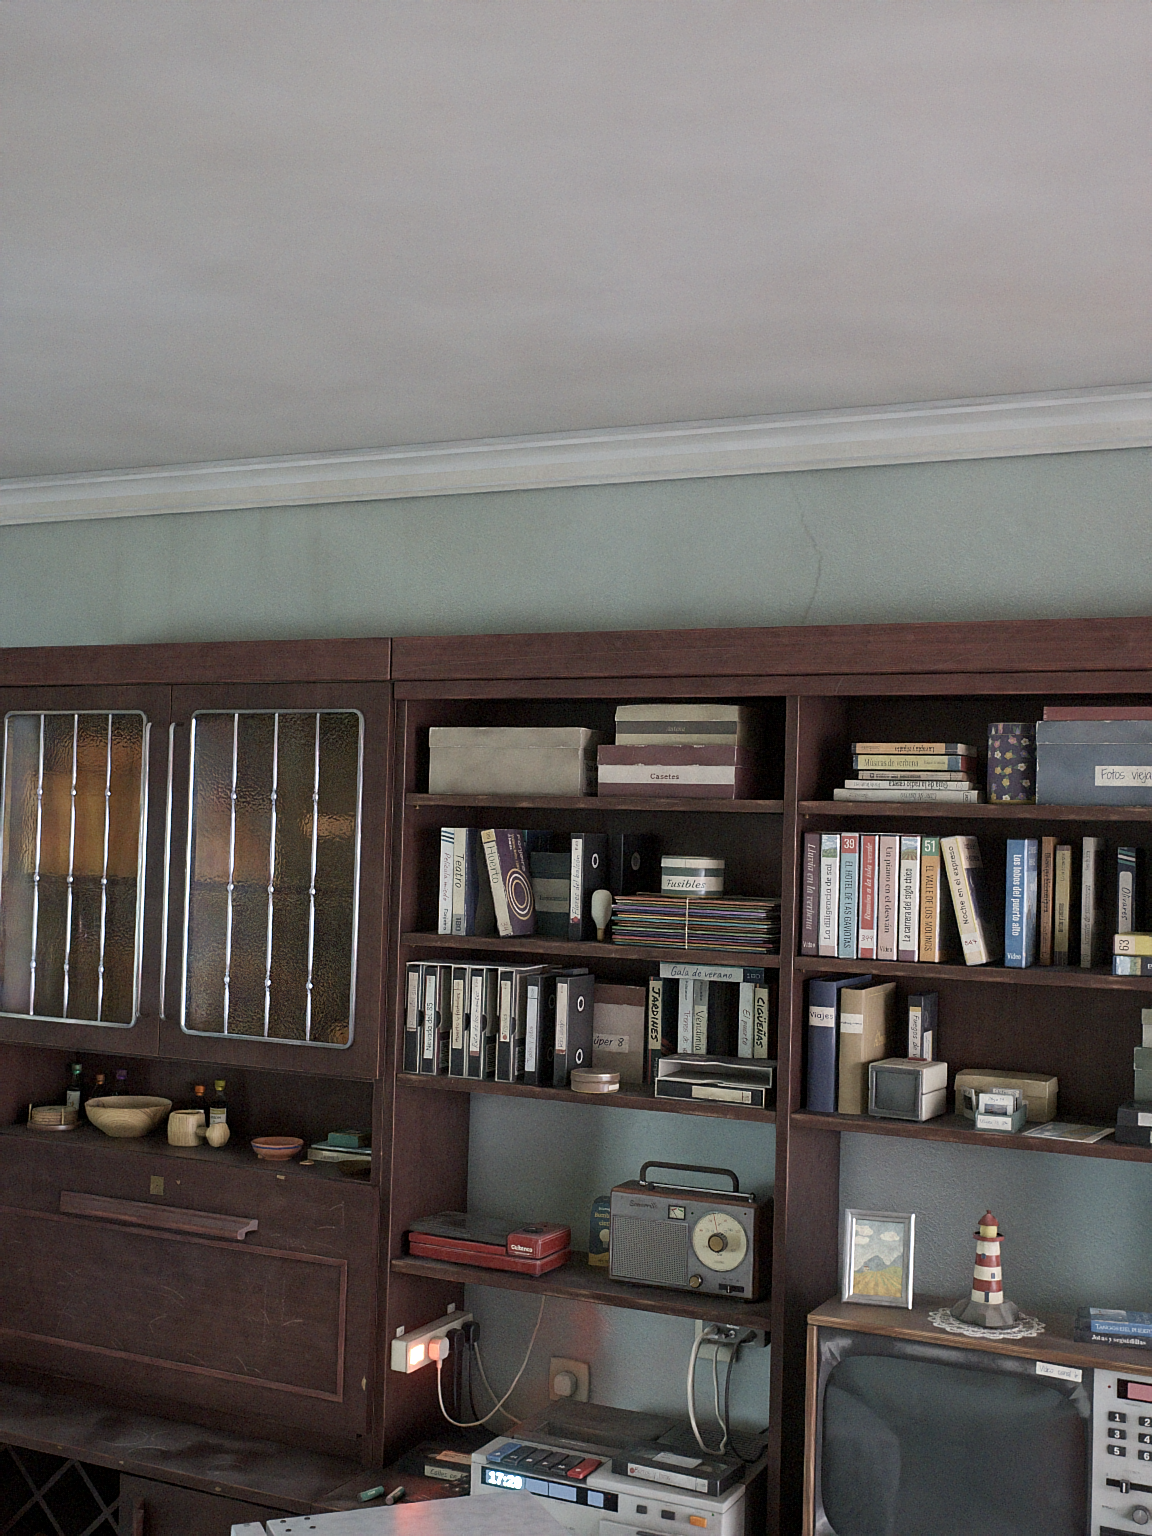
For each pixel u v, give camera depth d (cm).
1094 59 165.3
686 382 287.9
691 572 322.8
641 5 157.0
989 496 299.1
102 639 383.9
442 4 157.9
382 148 191.9
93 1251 339.7
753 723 301.9
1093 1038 285.9
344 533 357.0
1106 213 205.5
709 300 243.3
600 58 168.0
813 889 283.0
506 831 313.4
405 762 315.7
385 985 315.3
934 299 240.0
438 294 244.1
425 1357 316.6
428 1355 317.5
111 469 373.6
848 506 310.1
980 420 296.1
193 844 333.9
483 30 162.8
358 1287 312.9
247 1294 323.4
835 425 305.7
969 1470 251.7
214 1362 326.0
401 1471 310.6
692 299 243.1
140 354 280.1
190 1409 332.6
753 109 178.8
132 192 207.6
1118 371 273.8
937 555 302.7
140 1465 311.7
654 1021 308.2
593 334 261.6
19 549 395.7
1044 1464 247.9
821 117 180.4
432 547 347.6
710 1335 284.0
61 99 181.2
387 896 315.4
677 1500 271.1
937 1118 280.0
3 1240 349.9
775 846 311.3
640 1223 297.4
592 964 326.2
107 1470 345.8
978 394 290.4
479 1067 309.3
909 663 272.8
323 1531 250.2
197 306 253.0
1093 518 291.3
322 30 163.8
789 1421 283.0
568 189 202.7
